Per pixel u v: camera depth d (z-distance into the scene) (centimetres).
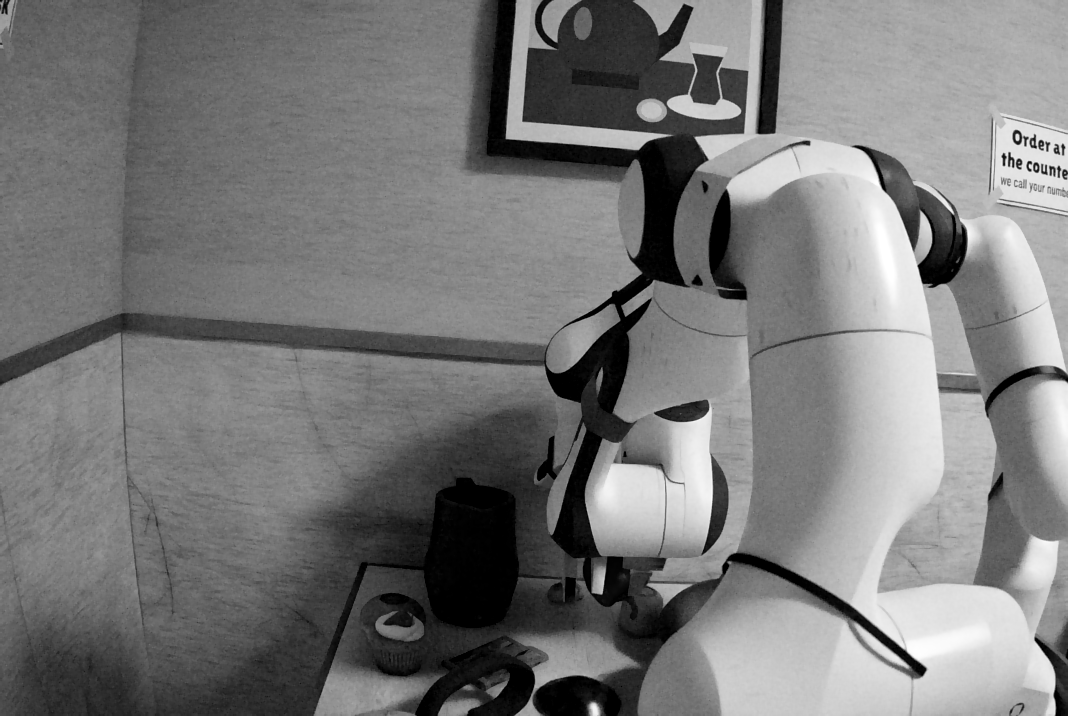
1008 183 122.2
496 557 110.9
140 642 131.2
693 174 52.7
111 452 121.8
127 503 128.2
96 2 99.9
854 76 119.5
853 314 42.8
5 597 85.5
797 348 43.9
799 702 36.6
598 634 113.1
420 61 118.3
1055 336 79.8
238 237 122.1
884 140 121.2
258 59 117.6
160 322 123.2
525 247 123.2
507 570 112.3
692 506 82.9
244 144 119.7
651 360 72.3
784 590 39.7
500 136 118.0
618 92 118.0
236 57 117.4
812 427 42.5
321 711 88.9
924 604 42.0
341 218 121.9
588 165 121.3
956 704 38.3
